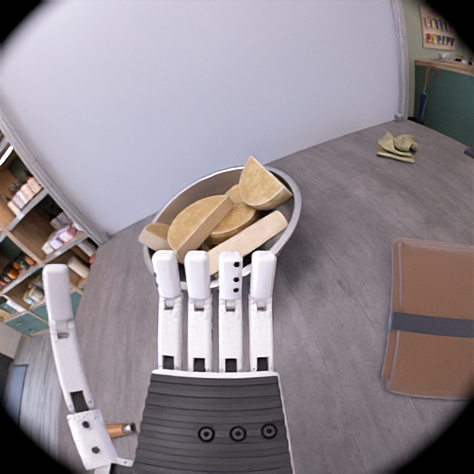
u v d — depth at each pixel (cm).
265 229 26.7
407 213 31.4
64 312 7.5
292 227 25.4
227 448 5.5
